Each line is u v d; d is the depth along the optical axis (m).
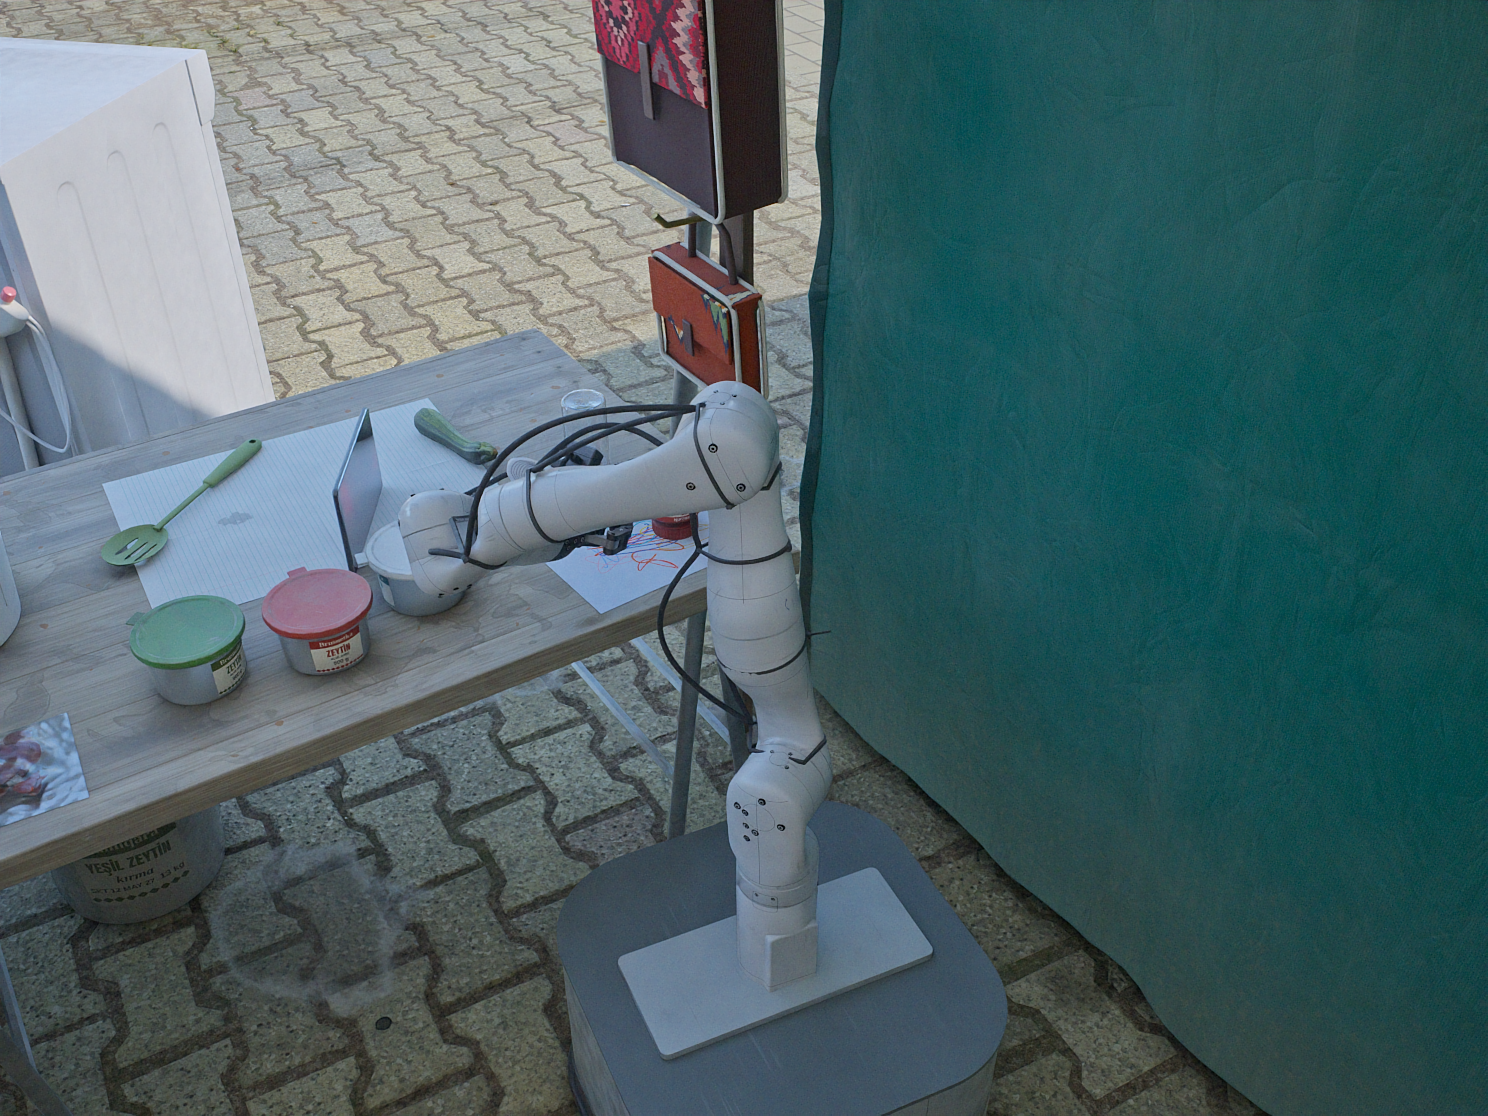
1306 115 1.283
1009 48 1.570
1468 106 1.166
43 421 2.553
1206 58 1.352
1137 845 1.865
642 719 2.478
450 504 1.385
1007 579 1.904
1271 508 1.481
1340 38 1.224
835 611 2.318
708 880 1.799
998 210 1.677
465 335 3.656
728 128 1.655
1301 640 1.501
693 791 2.337
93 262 2.505
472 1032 1.970
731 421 1.244
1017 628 1.912
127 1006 2.011
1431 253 1.242
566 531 1.337
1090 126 1.524
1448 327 1.246
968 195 1.700
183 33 5.826
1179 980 1.857
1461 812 1.401
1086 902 2.013
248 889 2.180
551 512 1.324
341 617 1.605
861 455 2.082
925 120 1.703
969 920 2.117
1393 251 1.272
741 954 1.659
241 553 1.831
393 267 3.985
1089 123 1.524
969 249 1.739
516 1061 1.932
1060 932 2.098
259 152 4.722
